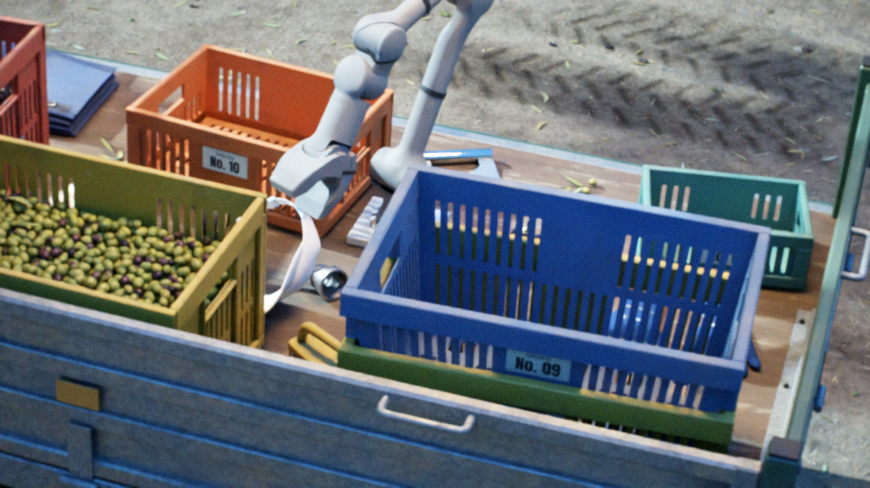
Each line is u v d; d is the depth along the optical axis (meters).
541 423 2.592
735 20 5.817
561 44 5.598
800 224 3.530
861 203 4.947
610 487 2.621
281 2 5.713
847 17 5.901
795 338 3.317
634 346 2.622
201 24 5.559
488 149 3.748
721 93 5.411
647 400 2.686
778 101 5.393
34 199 3.144
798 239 3.379
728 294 2.950
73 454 2.867
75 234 3.071
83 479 2.886
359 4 5.735
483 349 2.704
